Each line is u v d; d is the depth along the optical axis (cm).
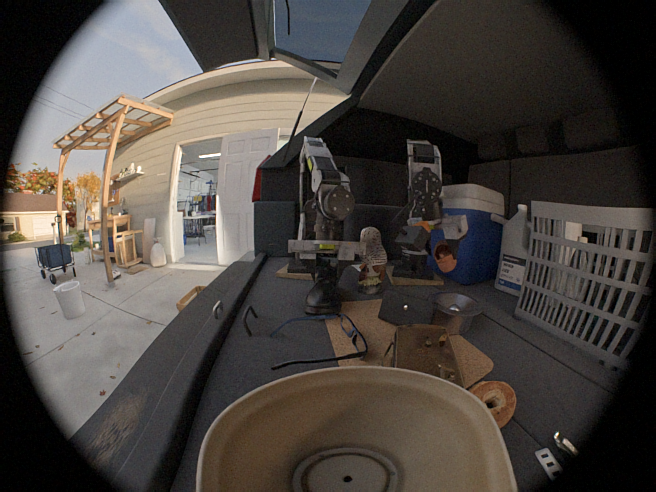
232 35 42.1
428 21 19.6
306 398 11.4
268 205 88.9
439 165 34.4
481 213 51.4
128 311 96.5
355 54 51.1
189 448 5.7
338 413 12.0
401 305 34.3
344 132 96.9
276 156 84.6
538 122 36.4
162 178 240.9
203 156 591.0
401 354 22.3
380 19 26.5
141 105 118.2
